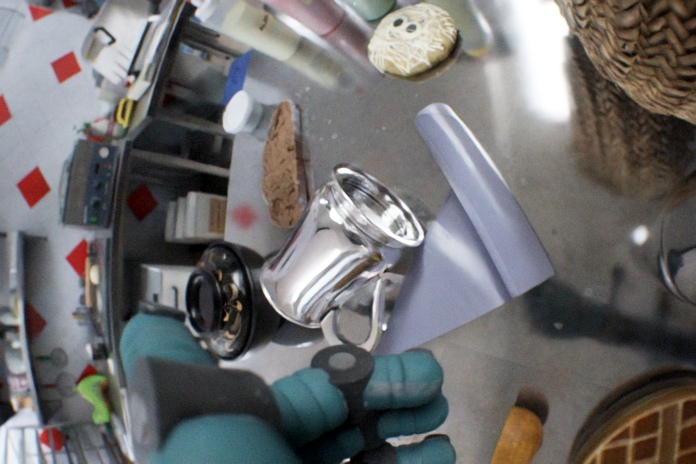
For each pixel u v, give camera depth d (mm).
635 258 182
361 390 64
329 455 67
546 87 231
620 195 193
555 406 207
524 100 244
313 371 65
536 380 221
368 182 302
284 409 55
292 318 286
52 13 1101
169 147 2117
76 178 1070
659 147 169
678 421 113
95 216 1162
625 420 143
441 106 259
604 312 195
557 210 226
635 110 181
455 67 285
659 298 165
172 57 1125
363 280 264
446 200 279
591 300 203
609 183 199
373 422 75
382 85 336
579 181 215
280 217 391
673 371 146
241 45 2300
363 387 64
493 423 237
